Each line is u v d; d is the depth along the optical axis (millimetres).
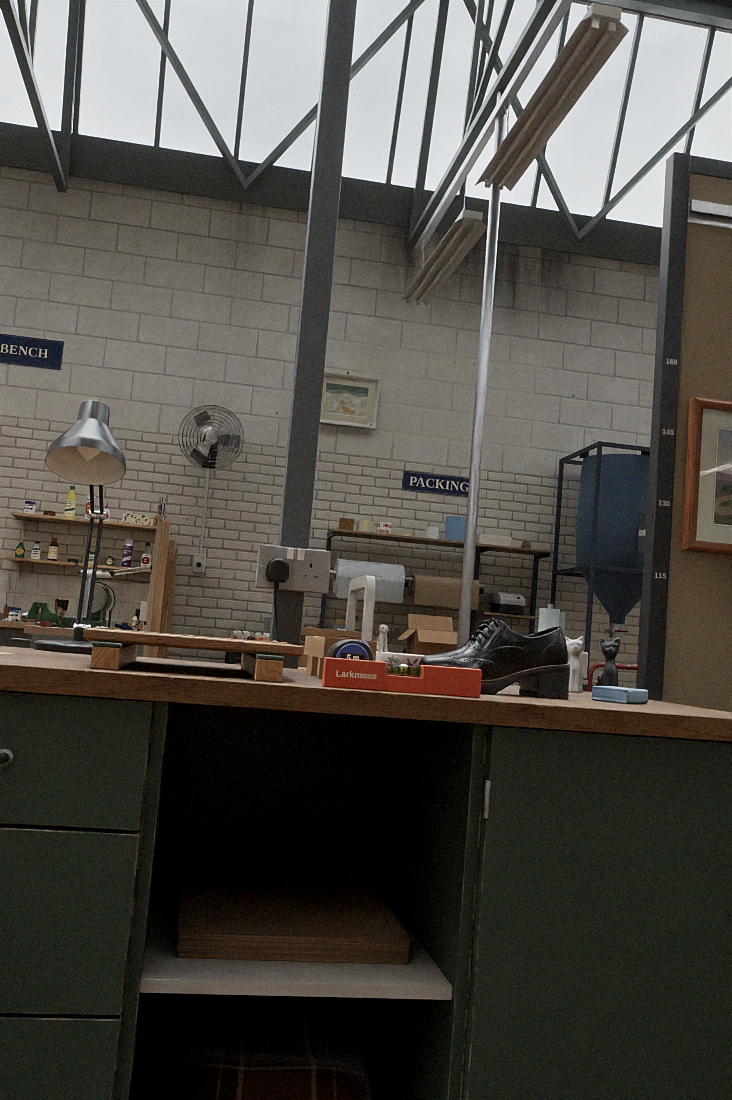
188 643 1366
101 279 7516
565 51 4226
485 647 1554
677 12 7589
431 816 1572
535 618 7596
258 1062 1495
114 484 7406
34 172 7495
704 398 2056
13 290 7396
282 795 1968
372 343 7837
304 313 2101
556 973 1360
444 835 1485
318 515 7650
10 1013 1250
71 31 7145
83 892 1264
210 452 7376
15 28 5360
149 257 7592
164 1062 1889
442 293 7971
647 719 1386
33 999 1243
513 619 7848
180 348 7575
